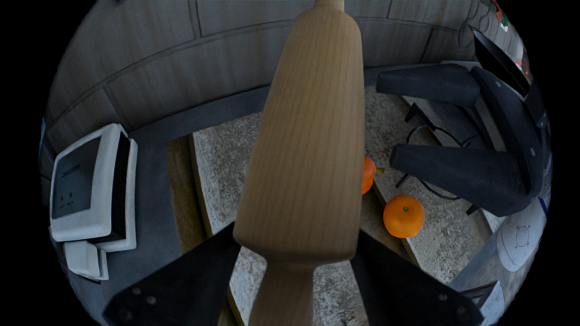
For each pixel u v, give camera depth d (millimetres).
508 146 85
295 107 87
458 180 80
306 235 68
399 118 470
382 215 348
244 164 389
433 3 451
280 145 82
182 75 418
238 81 499
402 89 125
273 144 84
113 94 354
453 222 339
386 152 417
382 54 588
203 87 469
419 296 50
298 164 77
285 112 88
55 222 176
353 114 92
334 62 98
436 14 492
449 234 327
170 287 52
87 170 241
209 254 73
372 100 496
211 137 418
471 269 287
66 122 301
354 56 108
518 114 84
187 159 390
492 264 961
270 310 69
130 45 297
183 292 51
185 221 327
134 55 319
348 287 286
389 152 417
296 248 66
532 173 61
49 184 347
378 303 56
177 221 326
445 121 484
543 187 79
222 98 519
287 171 76
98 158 255
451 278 282
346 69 99
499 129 93
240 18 369
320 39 104
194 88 460
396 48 583
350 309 267
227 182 369
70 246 185
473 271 284
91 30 199
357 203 82
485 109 104
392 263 70
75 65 227
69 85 246
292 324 66
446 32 571
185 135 419
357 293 281
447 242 319
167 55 364
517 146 76
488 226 330
